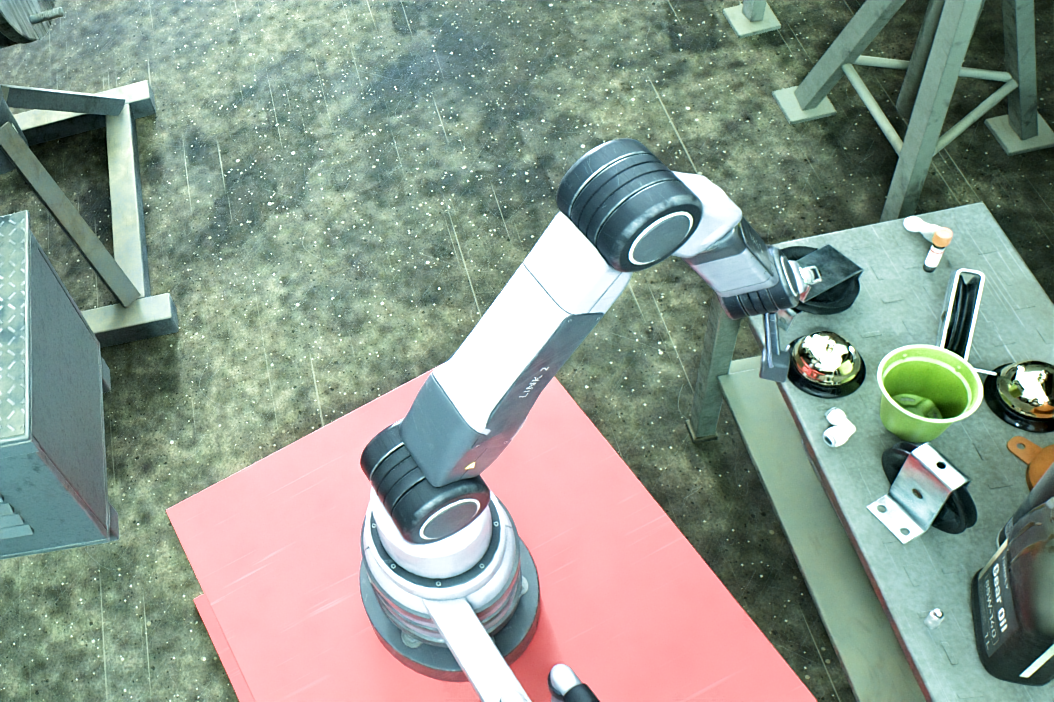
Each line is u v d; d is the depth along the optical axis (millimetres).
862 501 1226
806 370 1301
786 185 2004
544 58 2355
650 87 2226
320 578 1414
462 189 2229
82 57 2835
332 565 1418
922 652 1126
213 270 2312
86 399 1540
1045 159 1878
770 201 1999
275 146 2454
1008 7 1692
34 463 1306
